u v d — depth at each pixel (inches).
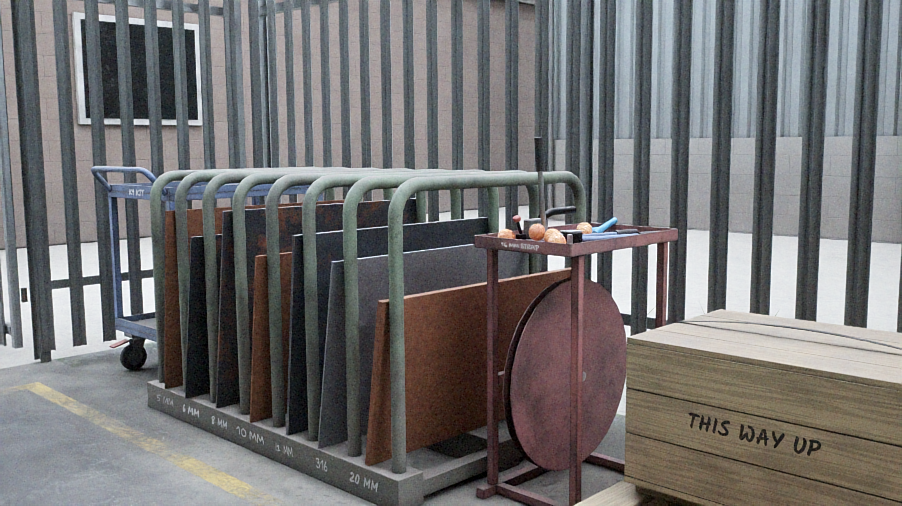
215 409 122.00
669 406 82.23
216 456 114.28
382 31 157.28
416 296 98.99
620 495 87.60
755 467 76.73
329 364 103.30
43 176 160.91
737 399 77.33
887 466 68.88
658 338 84.09
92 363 164.24
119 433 123.69
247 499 100.21
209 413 123.25
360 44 161.67
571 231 93.04
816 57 103.67
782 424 74.63
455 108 146.56
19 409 135.43
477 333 108.26
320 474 105.51
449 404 107.44
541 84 133.17
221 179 122.32
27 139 158.24
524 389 95.73
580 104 128.10
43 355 165.30
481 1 140.32
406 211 139.99
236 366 122.90
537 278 114.65
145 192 145.97
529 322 95.40
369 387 109.06
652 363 83.08
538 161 96.98
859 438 70.25
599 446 116.93
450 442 113.45
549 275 116.42
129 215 173.71
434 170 130.46
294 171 131.32
